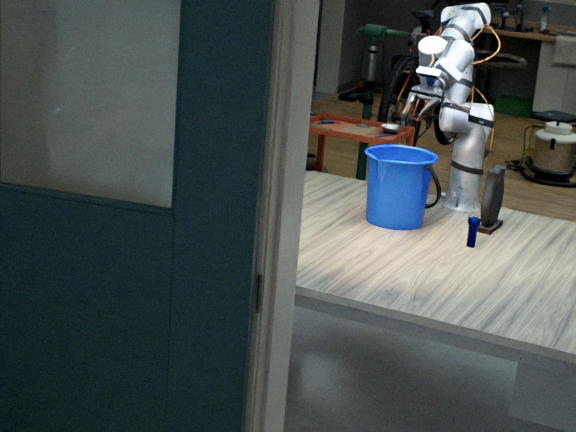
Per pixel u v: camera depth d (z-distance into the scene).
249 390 2.576
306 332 4.212
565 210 7.105
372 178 3.749
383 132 5.176
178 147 2.372
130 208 2.454
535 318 3.021
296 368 3.881
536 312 3.068
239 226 2.385
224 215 2.388
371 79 6.161
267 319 2.554
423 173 3.700
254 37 2.251
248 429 2.608
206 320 2.477
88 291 2.545
